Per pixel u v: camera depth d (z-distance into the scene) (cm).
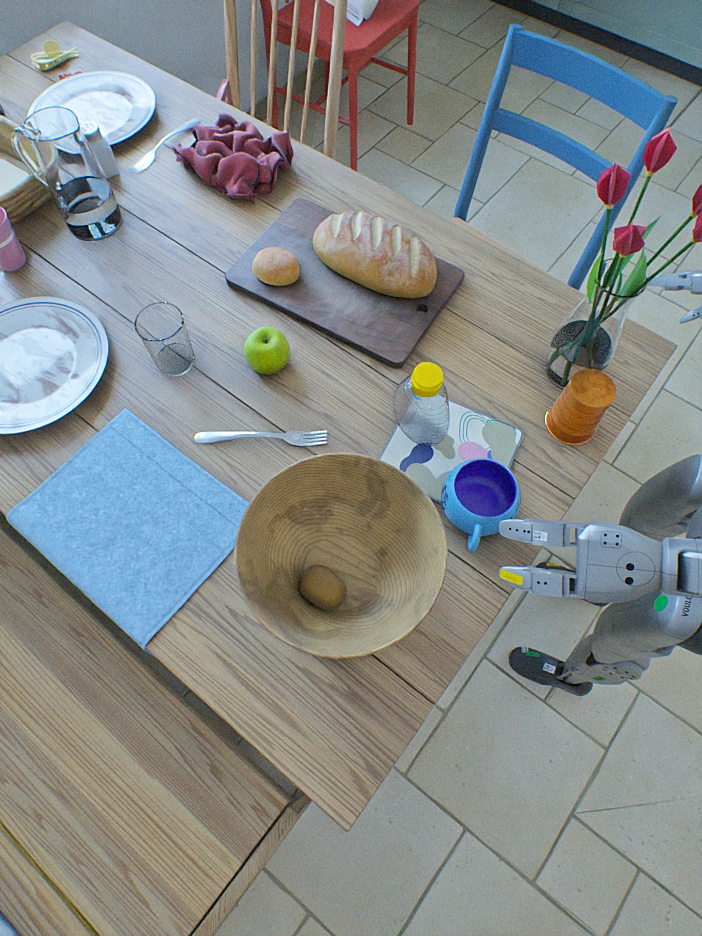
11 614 109.8
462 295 105.5
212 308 104.3
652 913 126.8
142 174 119.6
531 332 101.9
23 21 153.6
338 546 84.2
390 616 76.5
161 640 79.6
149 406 95.6
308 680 77.3
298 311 101.7
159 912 89.9
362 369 98.6
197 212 114.8
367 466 79.4
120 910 90.0
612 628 99.1
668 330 195.8
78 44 140.0
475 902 128.0
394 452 91.4
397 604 77.5
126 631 80.1
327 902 128.1
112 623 154.5
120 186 118.1
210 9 195.4
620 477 172.4
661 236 214.5
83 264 109.0
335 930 125.9
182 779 97.9
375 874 130.3
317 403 95.7
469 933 125.5
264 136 124.6
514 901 128.0
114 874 92.0
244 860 93.0
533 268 108.3
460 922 126.4
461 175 228.6
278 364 95.2
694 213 70.1
